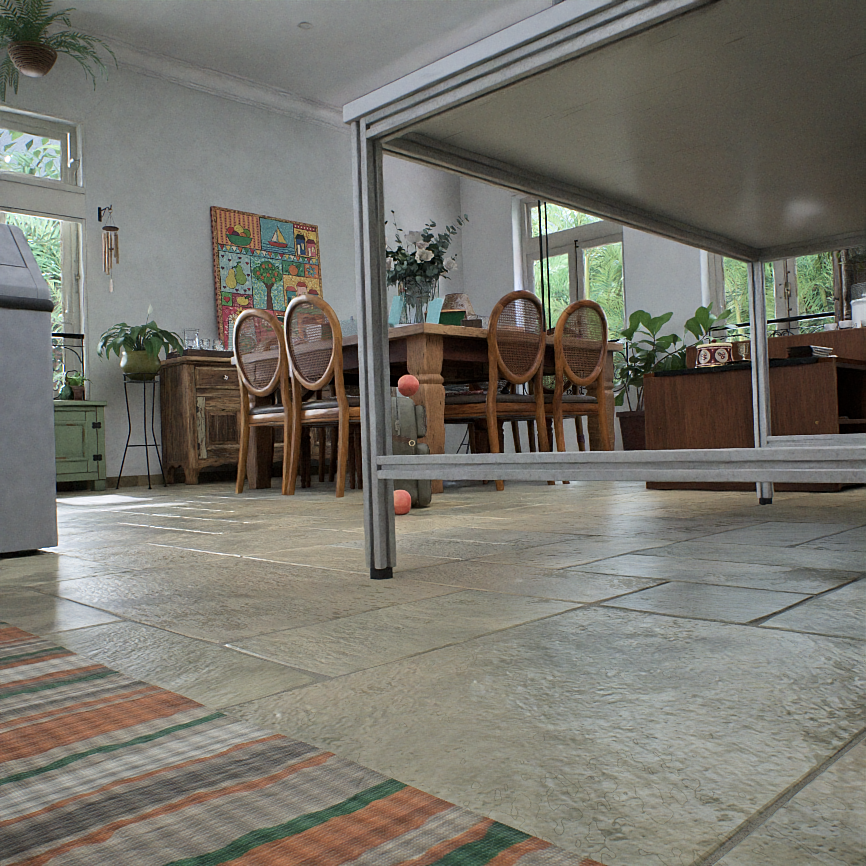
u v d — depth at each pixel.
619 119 1.542
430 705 0.766
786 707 0.719
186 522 2.787
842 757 0.602
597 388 4.566
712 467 1.049
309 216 7.041
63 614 1.254
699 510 2.570
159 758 0.638
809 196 2.091
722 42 1.242
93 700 0.790
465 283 8.343
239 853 0.481
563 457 1.198
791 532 1.936
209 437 5.843
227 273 6.383
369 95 1.462
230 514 3.063
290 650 0.992
